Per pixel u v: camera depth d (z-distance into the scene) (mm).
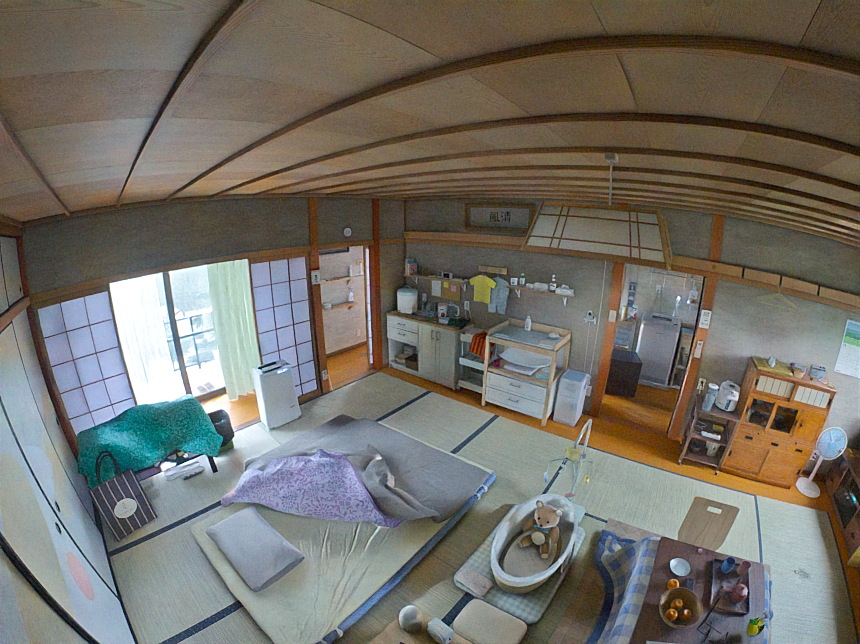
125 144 783
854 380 1715
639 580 1374
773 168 777
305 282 3793
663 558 1437
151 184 1583
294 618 1463
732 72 374
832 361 1886
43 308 1694
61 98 351
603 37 410
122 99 484
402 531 2176
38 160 582
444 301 4699
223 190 2451
